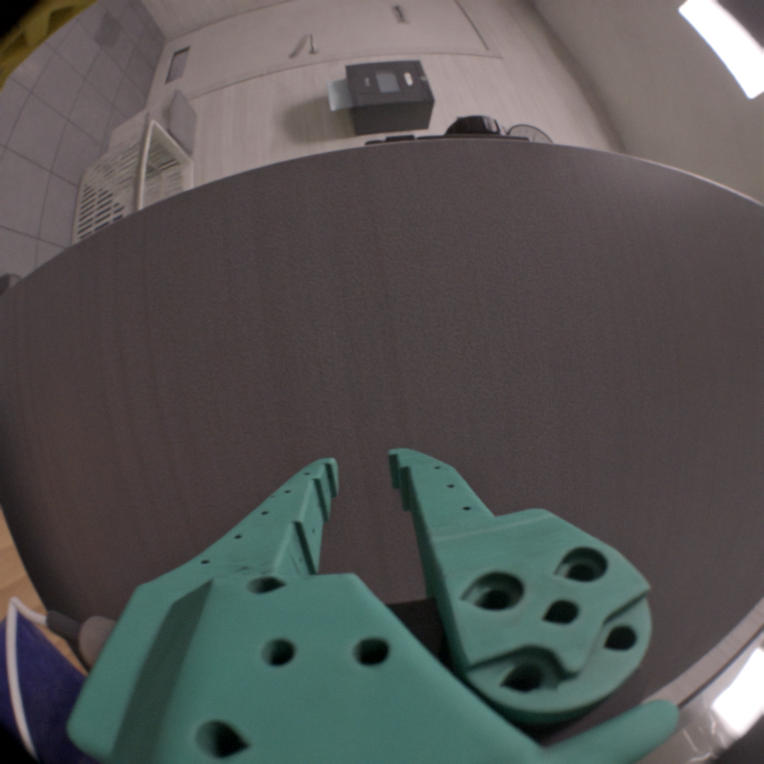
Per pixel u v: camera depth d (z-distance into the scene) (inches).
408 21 49.31
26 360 5.60
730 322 5.67
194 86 50.08
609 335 5.67
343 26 49.47
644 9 18.53
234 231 5.53
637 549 5.94
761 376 5.76
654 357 5.70
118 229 5.48
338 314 5.63
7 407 5.65
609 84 44.77
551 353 5.68
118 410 5.68
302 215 5.53
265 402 5.69
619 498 5.85
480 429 5.74
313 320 5.63
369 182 5.50
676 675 6.47
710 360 5.71
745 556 6.14
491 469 5.78
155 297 5.57
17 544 5.89
